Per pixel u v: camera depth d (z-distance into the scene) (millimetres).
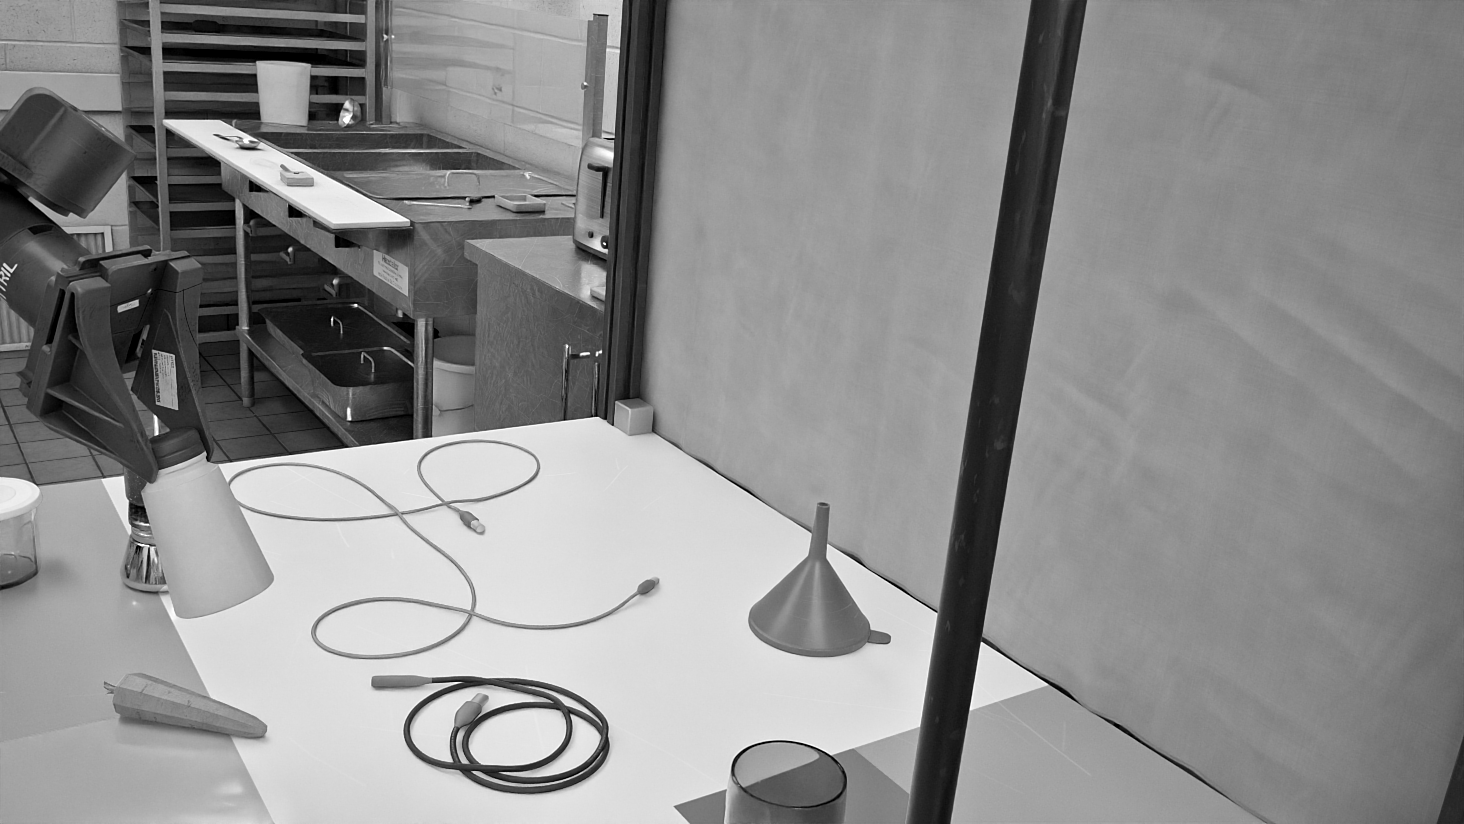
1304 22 897
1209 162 969
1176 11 982
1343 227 890
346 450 1546
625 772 977
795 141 1389
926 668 1168
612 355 1685
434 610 1191
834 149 1333
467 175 3183
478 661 1112
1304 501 934
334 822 892
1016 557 1184
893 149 1261
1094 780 1021
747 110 1458
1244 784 999
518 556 1313
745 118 1463
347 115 3783
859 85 1293
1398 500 876
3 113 4119
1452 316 834
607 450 1622
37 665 1045
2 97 4085
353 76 4109
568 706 1048
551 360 2089
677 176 1592
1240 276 961
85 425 780
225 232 4034
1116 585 1084
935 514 1265
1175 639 1043
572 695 1066
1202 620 1021
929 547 1277
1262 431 960
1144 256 1033
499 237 2696
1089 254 1076
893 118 1254
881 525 1334
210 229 4007
